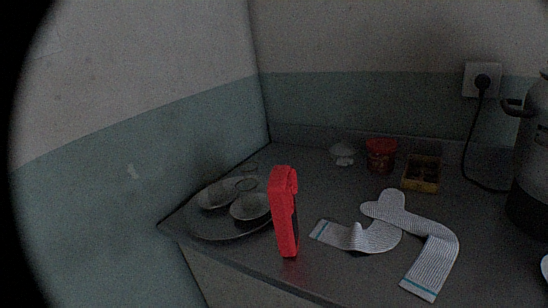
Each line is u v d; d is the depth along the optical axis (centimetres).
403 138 78.4
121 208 56.5
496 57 58.6
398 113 76.8
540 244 45.0
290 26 80.4
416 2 61.7
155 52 58.8
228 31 78.3
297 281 45.8
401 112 76.3
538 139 40.8
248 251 53.4
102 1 45.8
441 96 69.0
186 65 67.1
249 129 93.9
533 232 46.2
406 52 68.4
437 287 40.9
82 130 47.2
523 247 45.4
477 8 55.9
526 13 51.1
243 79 87.5
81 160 47.7
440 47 63.9
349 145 78.5
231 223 61.3
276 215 44.4
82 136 47.4
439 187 62.6
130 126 56.2
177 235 59.7
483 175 68.7
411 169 71.6
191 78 69.2
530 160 43.3
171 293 71.6
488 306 36.6
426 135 75.8
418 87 70.9
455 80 65.6
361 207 61.9
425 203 61.3
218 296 73.6
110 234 54.6
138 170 59.3
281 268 48.7
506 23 54.3
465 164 72.8
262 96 97.8
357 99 80.9
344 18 71.9
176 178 69.3
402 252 49.1
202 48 70.8
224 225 60.8
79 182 47.7
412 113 74.9
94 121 49.1
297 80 87.8
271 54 88.1
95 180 50.6
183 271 75.0
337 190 69.8
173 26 61.7
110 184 53.6
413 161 75.3
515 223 50.2
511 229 50.0
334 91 83.3
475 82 58.7
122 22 50.5
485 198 60.0
